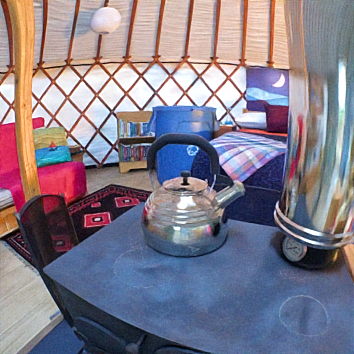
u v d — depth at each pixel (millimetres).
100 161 3167
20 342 642
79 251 438
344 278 318
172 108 2070
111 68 2832
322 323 240
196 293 341
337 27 225
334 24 227
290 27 295
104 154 3163
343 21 220
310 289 313
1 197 1241
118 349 332
